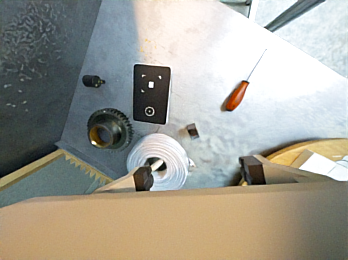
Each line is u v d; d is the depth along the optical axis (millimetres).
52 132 347
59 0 205
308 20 870
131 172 94
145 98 294
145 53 286
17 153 287
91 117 330
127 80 310
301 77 251
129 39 283
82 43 282
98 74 317
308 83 252
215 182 349
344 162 243
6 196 258
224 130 305
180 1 249
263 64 256
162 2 254
